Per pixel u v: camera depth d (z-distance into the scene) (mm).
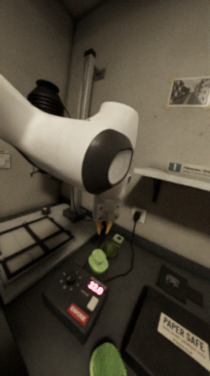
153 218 598
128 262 526
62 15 653
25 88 625
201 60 406
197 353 210
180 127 484
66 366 204
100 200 266
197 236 492
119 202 278
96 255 457
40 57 638
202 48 396
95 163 114
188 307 358
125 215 691
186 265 514
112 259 530
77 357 221
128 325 299
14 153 668
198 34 393
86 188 130
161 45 475
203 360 200
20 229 551
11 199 709
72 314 259
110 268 482
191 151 473
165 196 553
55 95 431
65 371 197
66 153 119
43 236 541
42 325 265
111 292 386
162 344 226
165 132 520
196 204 483
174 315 288
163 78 493
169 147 519
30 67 612
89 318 261
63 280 343
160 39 473
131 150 165
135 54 545
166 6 433
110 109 160
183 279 462
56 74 754
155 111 533
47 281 382
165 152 531
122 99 617
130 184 650
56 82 772
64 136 122
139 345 222
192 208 494
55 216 753
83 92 605
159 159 550
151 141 560
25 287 334
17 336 231
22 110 126
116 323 301
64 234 584
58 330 263
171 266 532
